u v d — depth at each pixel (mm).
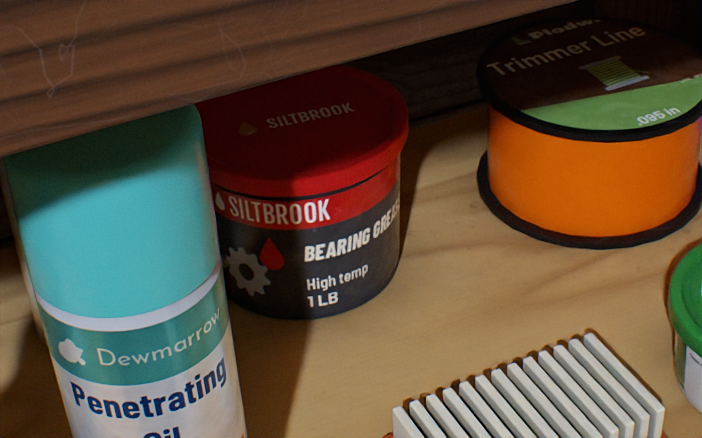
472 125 760
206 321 411
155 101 261
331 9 270
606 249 649
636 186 638
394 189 609
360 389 570
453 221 678
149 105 261
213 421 431
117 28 249
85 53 249
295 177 563
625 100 640
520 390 537
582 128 620
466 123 762
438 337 598
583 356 545
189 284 398
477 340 595
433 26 283
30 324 618
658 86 650
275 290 604
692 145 650
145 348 399
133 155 374
